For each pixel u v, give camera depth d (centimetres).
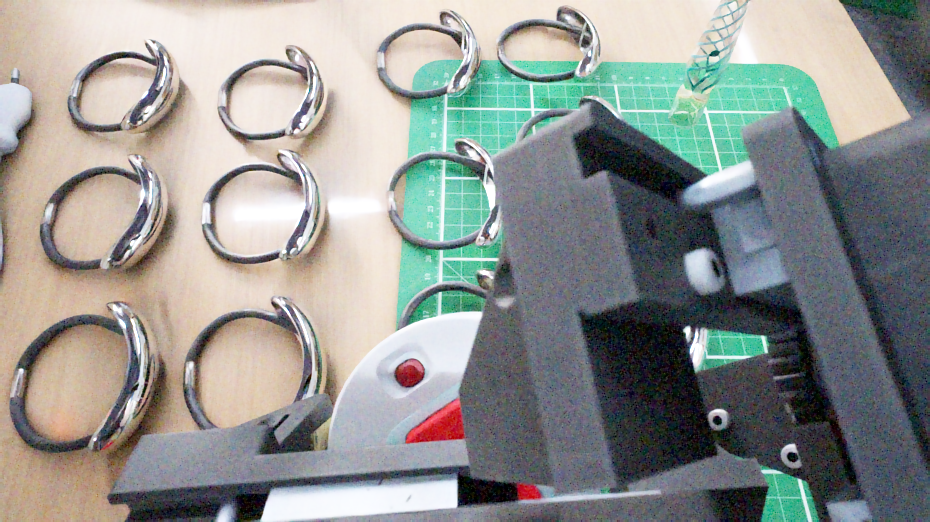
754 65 37.5
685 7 40.4
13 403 26.3
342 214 31.9
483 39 38.6
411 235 30.4
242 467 13.4
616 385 7.4
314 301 29.4
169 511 13.9
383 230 31.4
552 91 36.2
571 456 7.1
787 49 38.6
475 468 11.2
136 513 14.0
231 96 35.9
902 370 8.2
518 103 35.7
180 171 33.1
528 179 8.0
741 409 17.7
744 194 9.2
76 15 39.0
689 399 9.0
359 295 29.6
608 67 37.2
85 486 25.1
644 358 8.3
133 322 26.9
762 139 8.6
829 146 34.4
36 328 28.5
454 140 32.5
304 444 16.5
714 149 34.2
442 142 34.1
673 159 9.4
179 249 30.7
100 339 28.3
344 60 37.5
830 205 8.2
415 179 32.8
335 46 38.1
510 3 40.4
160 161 33.4
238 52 37.7
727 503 14.8
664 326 9.1
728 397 17.9
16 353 27.9
